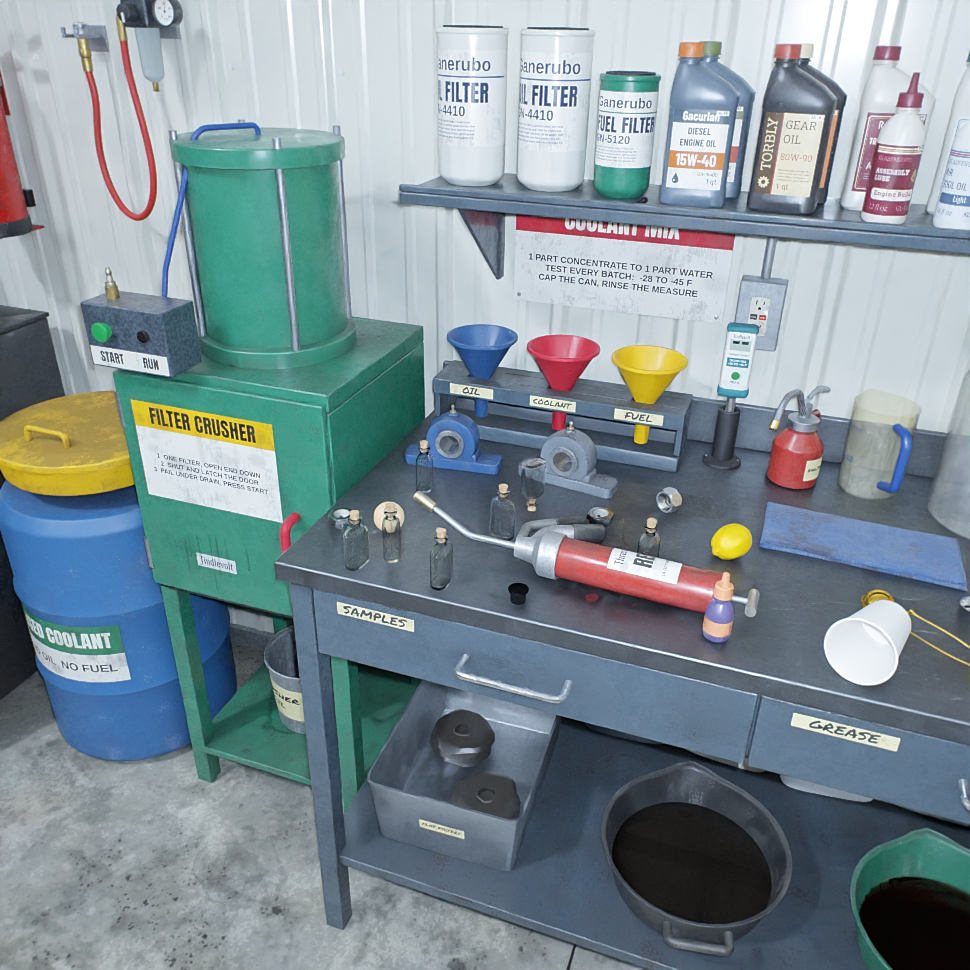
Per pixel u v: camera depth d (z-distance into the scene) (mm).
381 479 1581
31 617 1975
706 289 1640
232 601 1760
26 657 2307
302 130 1611
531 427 1780
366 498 1518
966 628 1223
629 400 1632
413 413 1842
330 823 1623
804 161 1316
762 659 1156
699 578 1214
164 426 1607
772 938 1543
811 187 1330
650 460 1630
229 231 1477
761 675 1129
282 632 2132
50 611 1912
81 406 2007
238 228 1471
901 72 1310
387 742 1722
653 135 1419
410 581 1299
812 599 1277
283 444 1531
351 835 1718
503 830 1582
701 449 1715
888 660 1140
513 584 1260
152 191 1903
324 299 1586
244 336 1564
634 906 1546
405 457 1634
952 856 1607
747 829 1698
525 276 1751
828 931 1557
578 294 1730
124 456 1804
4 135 1937
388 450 1753
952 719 1064
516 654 1266
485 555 1365
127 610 1922
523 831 1680
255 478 1588
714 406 1703
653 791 1746
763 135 1327
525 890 1618
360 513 1472
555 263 1717
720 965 1498
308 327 1581
